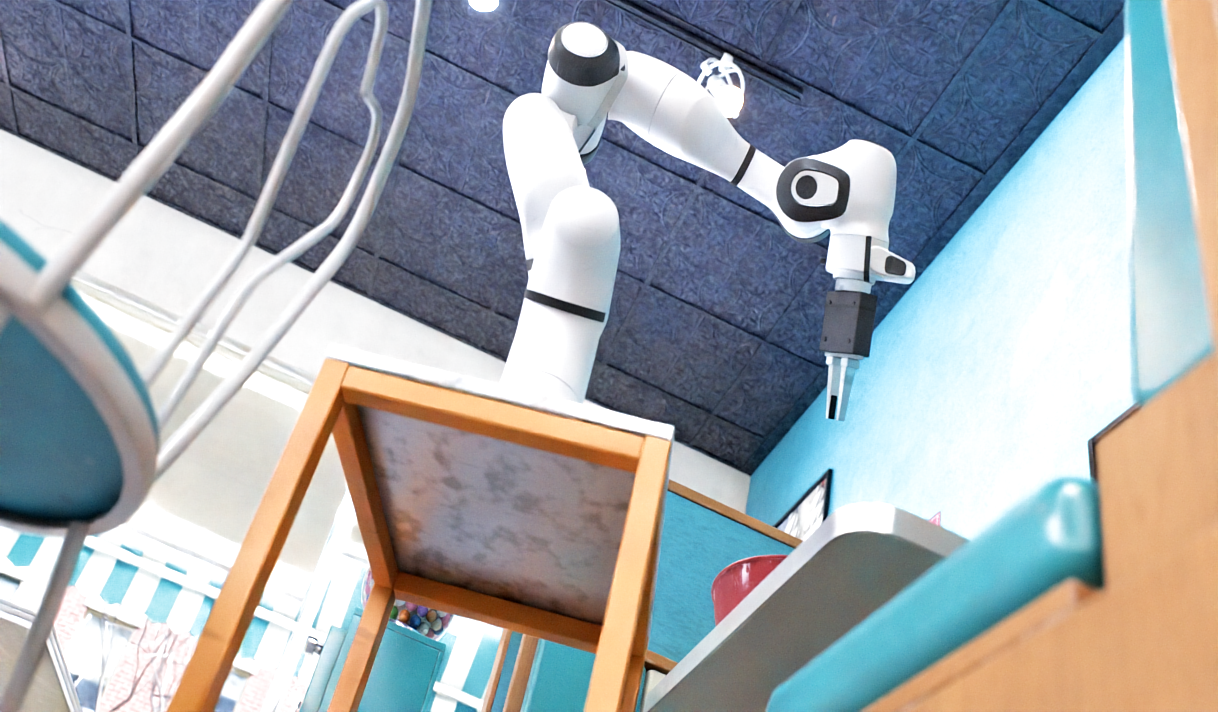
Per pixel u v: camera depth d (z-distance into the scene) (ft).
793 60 12.083
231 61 2.249
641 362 16.679
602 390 17.470
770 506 16.523
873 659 2.285
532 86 13.318
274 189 2.586
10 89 15.888
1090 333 9.624
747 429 17.177
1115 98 10.627
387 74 13.788
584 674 7.234
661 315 15.769
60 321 2.012
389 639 6.890
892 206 5.112
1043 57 11.290
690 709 5.031
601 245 4.384
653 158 13.648
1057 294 10.403
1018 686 1.746
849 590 3.905
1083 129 11.032
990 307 11.665
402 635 6.932
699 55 12.364
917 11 11.281
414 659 6.880
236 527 15.040
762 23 11.848
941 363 12.370
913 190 12.940
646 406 17.462
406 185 15.186
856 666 2.351
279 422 16.045
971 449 10.998
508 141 5.047
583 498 3.788
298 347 16.441
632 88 5.310
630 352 16.557
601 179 14.140
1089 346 9.569
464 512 4.086
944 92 11.853
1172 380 1.792
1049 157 11.539
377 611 4.478
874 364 14.357
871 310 5.070
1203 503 1.577
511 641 7.531
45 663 7.166
